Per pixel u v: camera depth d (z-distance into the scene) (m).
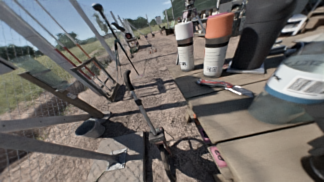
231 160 0.164
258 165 0.152
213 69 0.335
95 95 1.793
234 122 0.215
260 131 0.190
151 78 2.008
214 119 0.231
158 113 1.185
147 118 0.543
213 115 0.240
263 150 0.165
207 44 0.287
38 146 0.395
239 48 0.316
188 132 0.911
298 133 0.174
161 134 0.590
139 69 2.609
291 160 0.148
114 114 1.348
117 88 1.854
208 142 0.562
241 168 0.153
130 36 4.645
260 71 0.321
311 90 0.117
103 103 1.635
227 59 0.470
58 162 0.952
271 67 0.344
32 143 0.382
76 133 0.991
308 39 0.443
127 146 0.881
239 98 0.265
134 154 0.811
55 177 0.845
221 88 0.313
